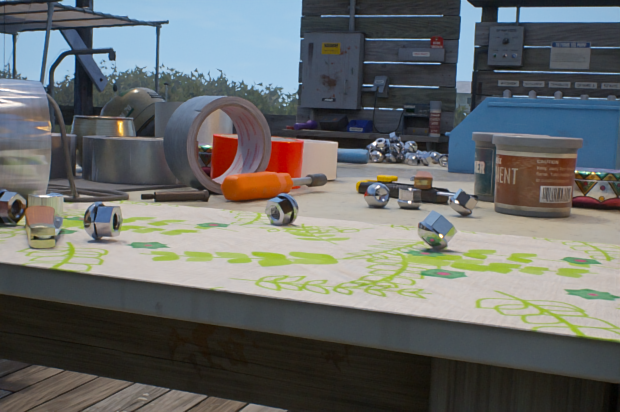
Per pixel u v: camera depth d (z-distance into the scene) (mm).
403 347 365
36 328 606
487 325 347
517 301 393
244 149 903
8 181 639
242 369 548
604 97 4482
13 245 488
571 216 787
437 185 1098
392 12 4905
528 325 347
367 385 517
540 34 4575
